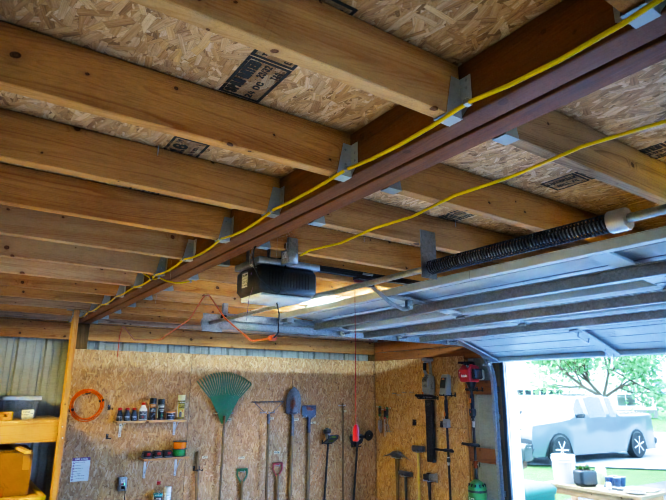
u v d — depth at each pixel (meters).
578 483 6.955
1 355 4.788
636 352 4.177
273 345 6.191
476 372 5.386
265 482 5.690
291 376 6.229
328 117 1.512
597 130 1.581
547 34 1.069
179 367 5.514
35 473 4.757
